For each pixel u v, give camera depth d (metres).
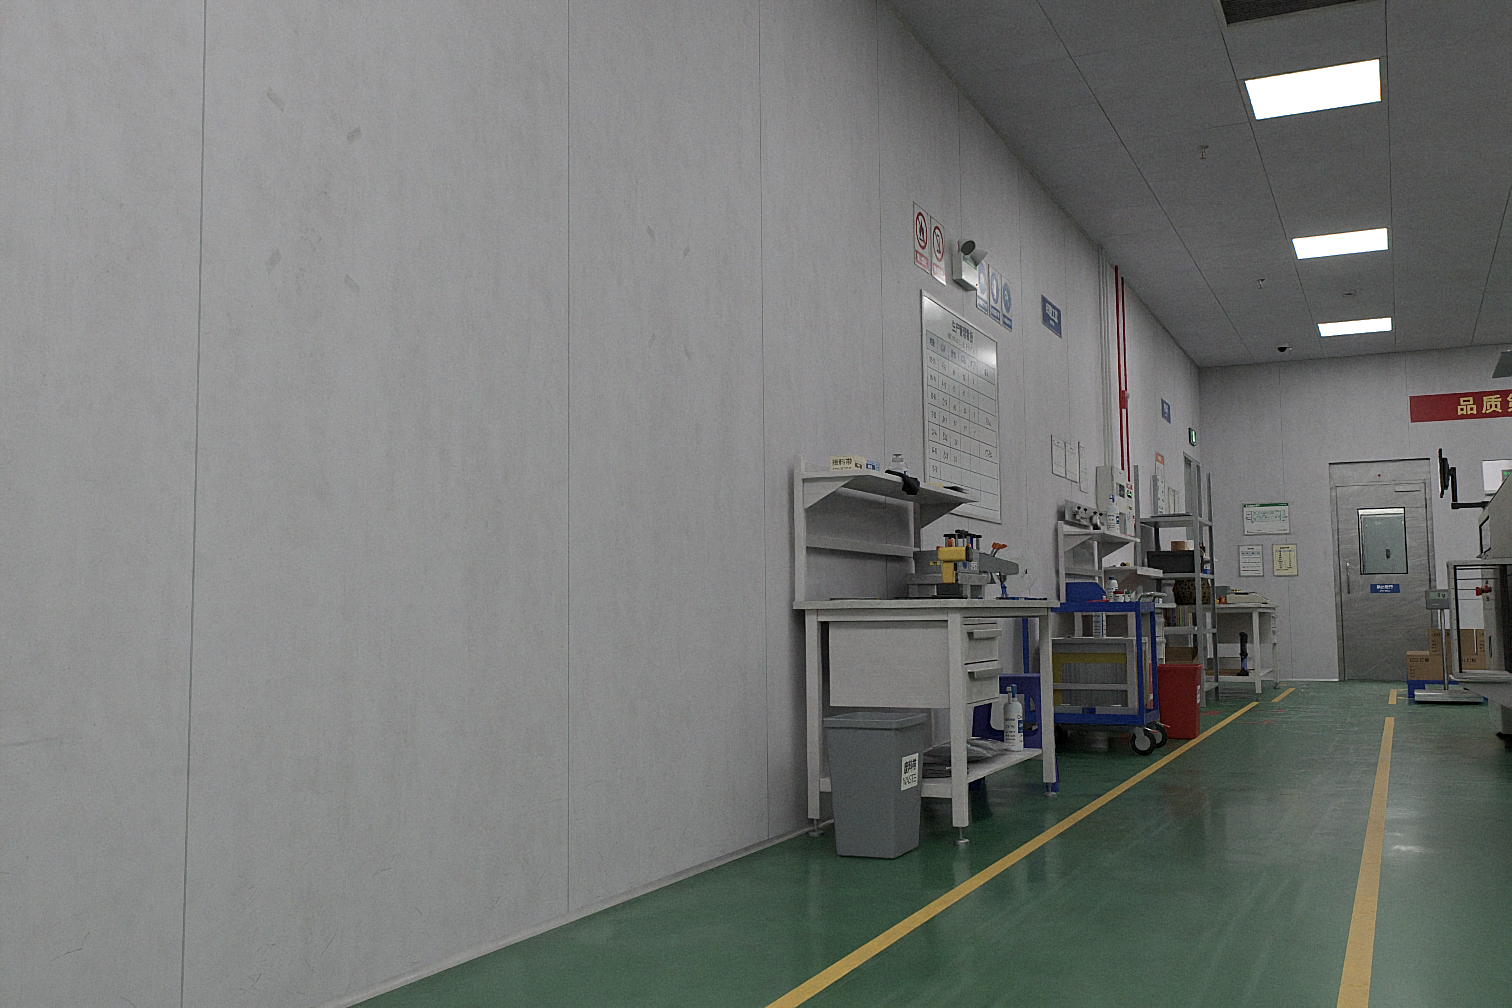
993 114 7.061
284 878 2.482
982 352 6.872
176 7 2.351
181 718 2.290
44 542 2.075
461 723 2.963
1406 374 13.736
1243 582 14.219
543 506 3.284
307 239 2.607
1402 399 13.735
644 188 3.805
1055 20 5.952
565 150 3.445
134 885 2.194
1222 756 6.822
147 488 2.249
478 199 3.104
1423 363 13.681
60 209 2.127
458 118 3.051
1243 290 11.026
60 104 2.136
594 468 3.501
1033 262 7.972
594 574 3.478
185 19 2.367
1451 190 8.459
